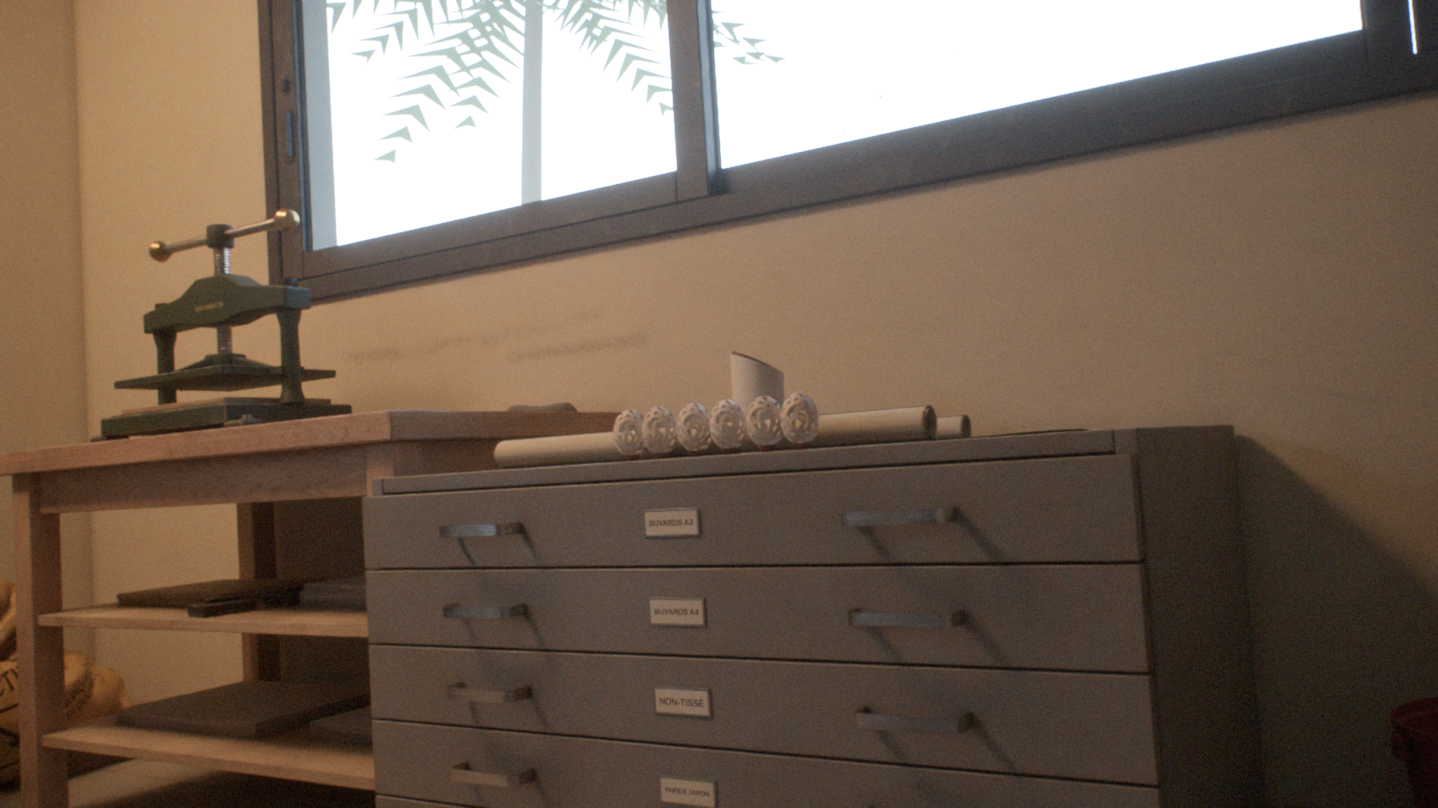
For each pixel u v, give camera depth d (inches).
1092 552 41.85
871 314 76.79
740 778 49.37
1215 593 54.29
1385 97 61.32
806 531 47.89
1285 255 63.89
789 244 80.07
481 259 94.17
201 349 114.17
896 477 45.84
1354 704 61.85
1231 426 63.99
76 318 124.12
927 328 74.72
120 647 120.58
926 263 74.82
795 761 48.01
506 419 74.75
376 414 66.87
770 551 48.76
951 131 75.15
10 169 119.45
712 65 85.49
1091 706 41.79
